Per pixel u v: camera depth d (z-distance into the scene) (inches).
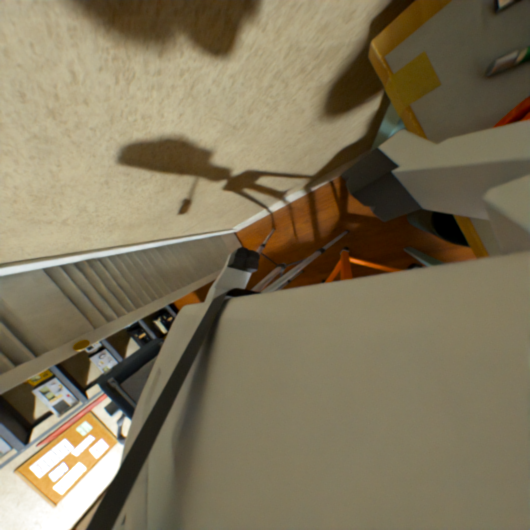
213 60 5.90
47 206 9.62
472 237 7.76
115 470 64.51
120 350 81.26
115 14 4.15
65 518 53.48
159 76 5.73
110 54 4.78
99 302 20.62
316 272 42.30
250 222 42.55
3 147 5.95
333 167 25.19
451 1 5.45
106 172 8.90
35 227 11.04
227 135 9.78
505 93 5.71
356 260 28.94
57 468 55.98
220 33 5.27
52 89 5.01
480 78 5.81
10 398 55.87
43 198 8.93
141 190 11.70
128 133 7.28
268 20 5.43
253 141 11.31
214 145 10.17
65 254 17.09
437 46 5.93
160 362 2.99
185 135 8.59
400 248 31.26
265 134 11.09
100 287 21.22
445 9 5.56
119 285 23.11
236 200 22.21
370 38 7.43
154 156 9.14
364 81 9.91
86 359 72.00
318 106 10.46
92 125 6.40
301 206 36.68
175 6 4.40
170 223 20.75
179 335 2.73
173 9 4.43
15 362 15.08
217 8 4.73
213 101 7.39
